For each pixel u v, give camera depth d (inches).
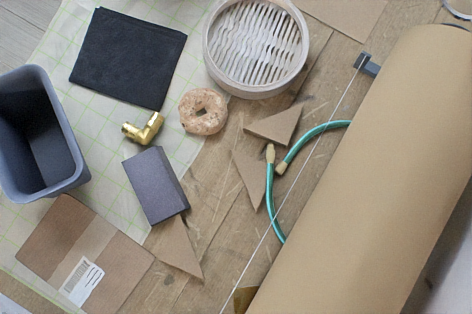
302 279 24.43
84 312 35.34
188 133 37.57
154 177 36.01
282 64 37.36
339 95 38.10
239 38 38.89
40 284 35.69
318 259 24.47
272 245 36.15
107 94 37.81
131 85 37.93
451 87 25.44
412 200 24.52
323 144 37.43
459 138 25.30
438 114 25.19
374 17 39.02
